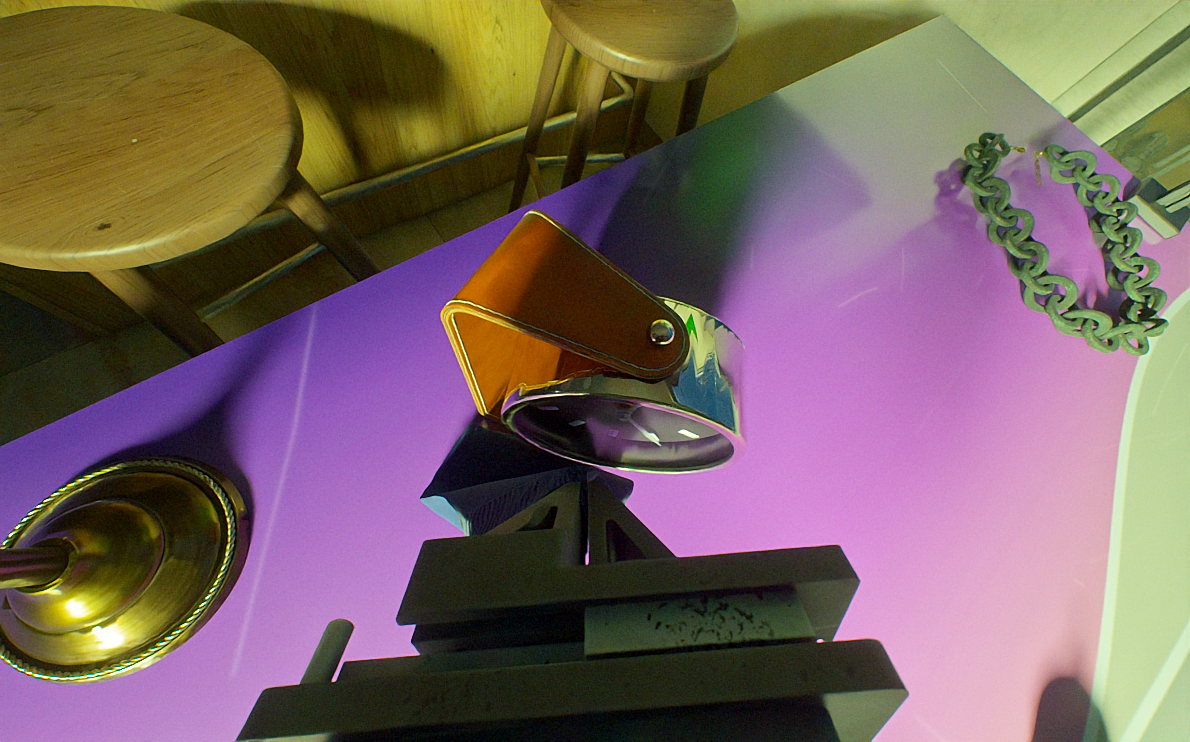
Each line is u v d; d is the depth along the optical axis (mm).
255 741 64
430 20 776
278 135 410
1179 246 470
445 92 908
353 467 228
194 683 185
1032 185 455
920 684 247
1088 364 372
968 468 308
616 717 65
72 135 372
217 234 381
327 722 65
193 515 196
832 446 292
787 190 375
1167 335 409
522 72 981
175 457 211
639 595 77
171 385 225
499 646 86
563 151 1292
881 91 461
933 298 363
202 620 191
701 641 72
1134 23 562
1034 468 320
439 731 65
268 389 233
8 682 174
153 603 181
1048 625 276
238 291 767
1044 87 653
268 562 206
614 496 130
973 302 371
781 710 65
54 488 200
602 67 605
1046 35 626
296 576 206
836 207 380
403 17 746
